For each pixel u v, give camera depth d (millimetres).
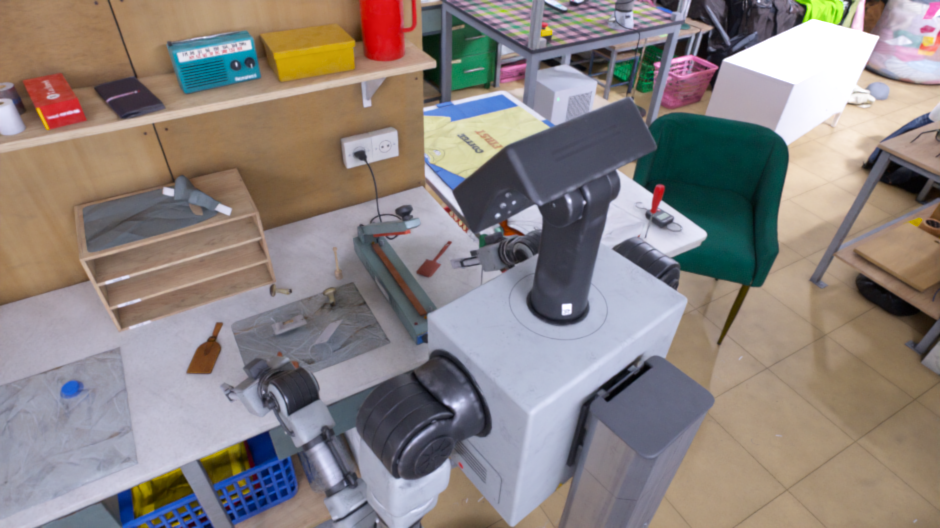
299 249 1710
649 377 693
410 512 717
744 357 2476
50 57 1261
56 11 1220
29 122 1191
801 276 2889
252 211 1441
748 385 2363
